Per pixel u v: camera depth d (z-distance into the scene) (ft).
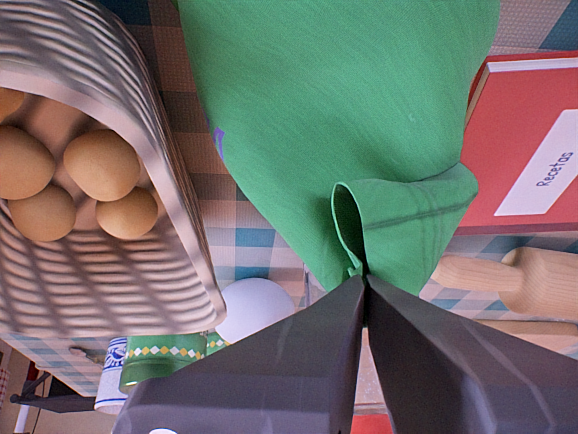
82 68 0.485
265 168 0.512
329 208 0.493
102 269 1.128
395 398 0.332
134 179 0.856
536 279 1.209
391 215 0.422
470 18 0.436
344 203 0.455
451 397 0.226
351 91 0.496
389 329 0.337
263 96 0.525
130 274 1.120
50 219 0.965
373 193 0.423
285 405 0.191
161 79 0.770
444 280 1.190
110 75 0.518
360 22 0.434
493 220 1.099
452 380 0.224
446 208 0.442
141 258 1.131
